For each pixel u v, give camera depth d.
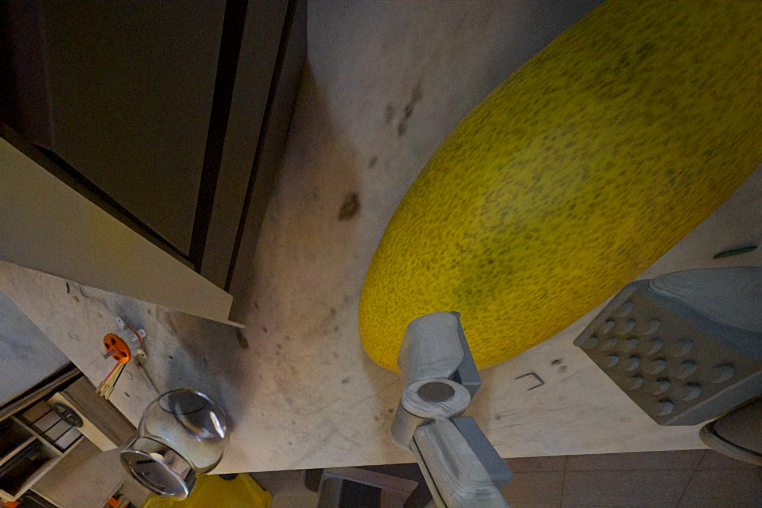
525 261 0.074
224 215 0.090
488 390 0.162
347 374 0.189
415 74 0.102
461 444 0.052
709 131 0.061
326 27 0.103
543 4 0.090
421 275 0.086
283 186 0.133
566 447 0.169
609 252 0.071
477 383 0.061
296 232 0.144
